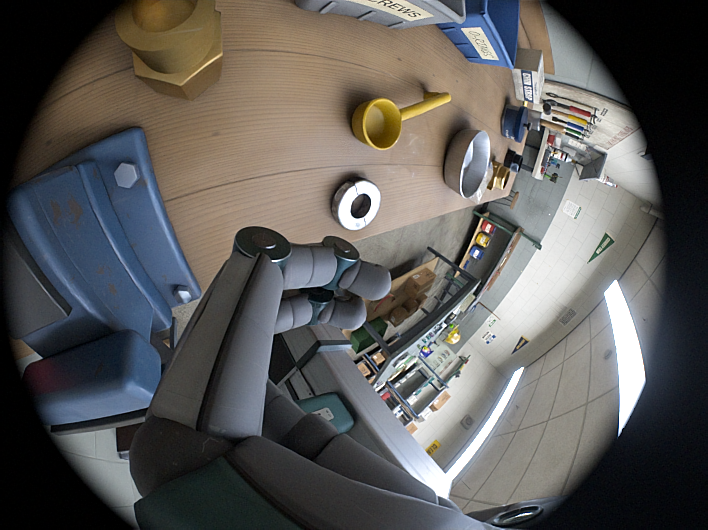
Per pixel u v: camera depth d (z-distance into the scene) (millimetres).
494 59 126
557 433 712
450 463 1936
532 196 2117
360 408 271
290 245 54
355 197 218
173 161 103
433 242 2506
